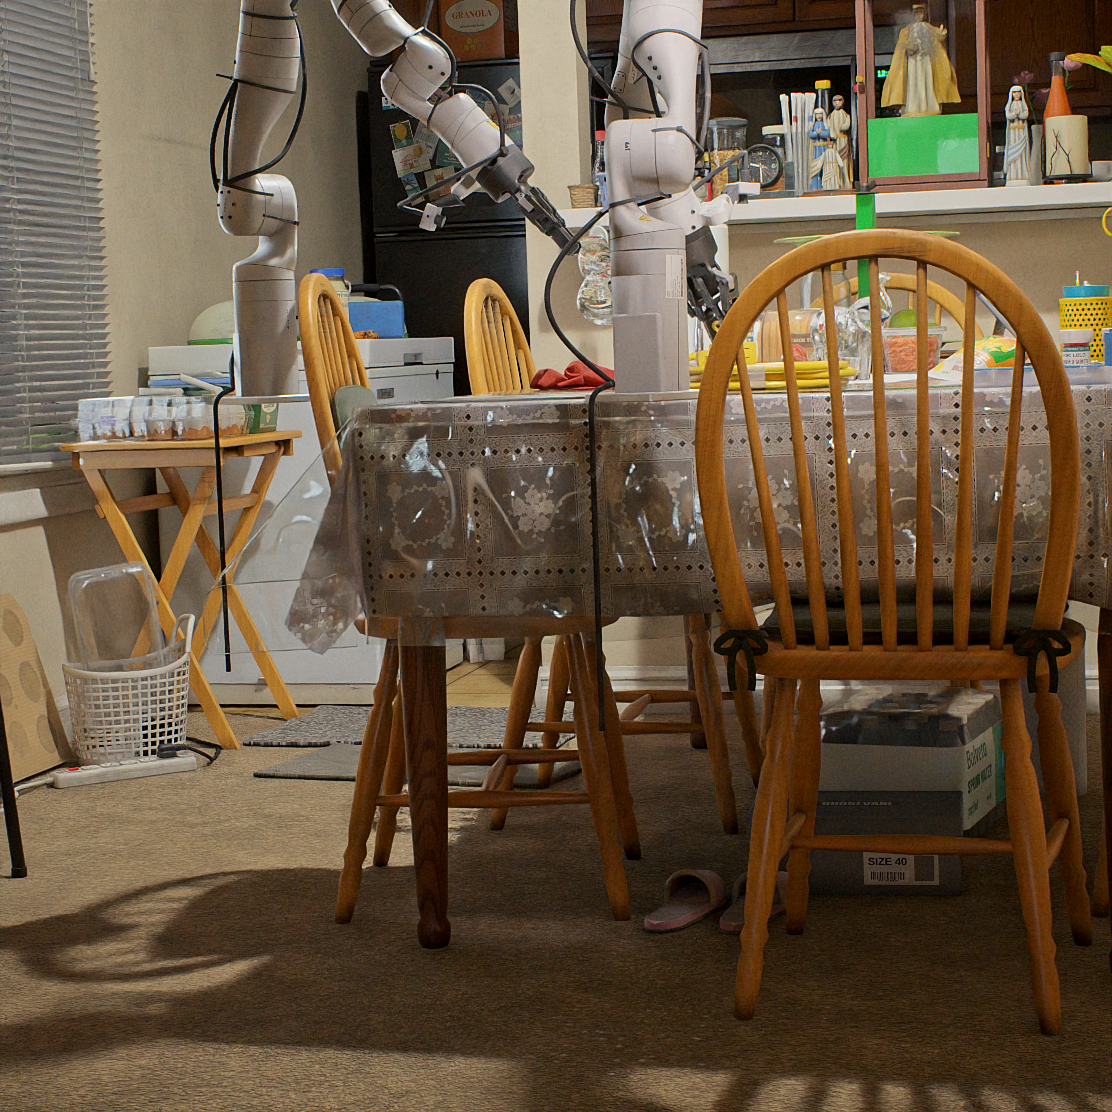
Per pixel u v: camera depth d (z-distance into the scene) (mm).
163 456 4905
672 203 3183
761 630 2861
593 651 3689
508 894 3556
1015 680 2812
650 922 3293
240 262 3471
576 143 5153
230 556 5284
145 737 4867
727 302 3214
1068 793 3091
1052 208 4905
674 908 3370
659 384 2807
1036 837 2777
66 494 5120
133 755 4768
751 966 2857
